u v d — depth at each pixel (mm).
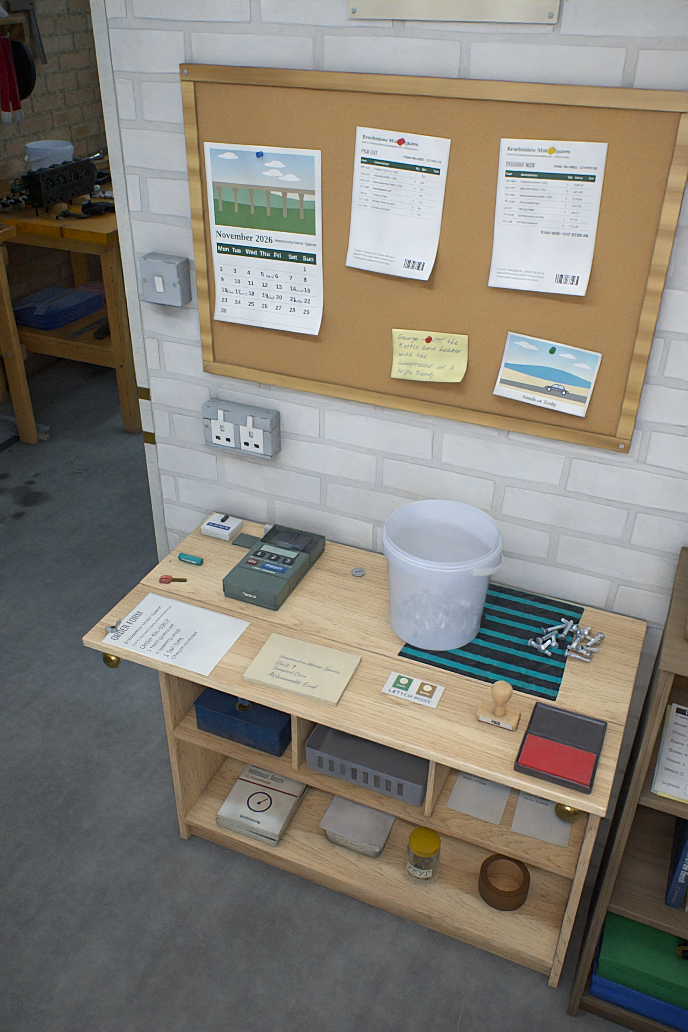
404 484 1624
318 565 1688
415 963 1812
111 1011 1727
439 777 1676
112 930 1870
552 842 1635
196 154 1447
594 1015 1725
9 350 3486
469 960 1818
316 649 1471
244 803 2000
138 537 3120
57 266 4304
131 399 3702
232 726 1815
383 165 1336
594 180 1226
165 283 1569
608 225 1249
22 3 3714
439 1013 1727
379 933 1867
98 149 4384
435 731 1330
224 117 1402
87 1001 1743
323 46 1298
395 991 1763
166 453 1827
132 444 3707
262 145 1399
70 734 2336
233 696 1848
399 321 1454
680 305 1274
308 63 1318
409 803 1706
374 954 1828
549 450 1473
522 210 1285
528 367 1400
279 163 1402
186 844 2050
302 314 1513
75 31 4063
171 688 1816
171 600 1594
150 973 1792
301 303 1509
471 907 1833
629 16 1126
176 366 1705
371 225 1391
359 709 1368
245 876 1980
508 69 1213
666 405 1354
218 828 1995
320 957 1822
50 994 1755
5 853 2027
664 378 1336
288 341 1560
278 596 1554
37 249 4149
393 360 1492
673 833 1654
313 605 1584
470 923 1803
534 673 1437
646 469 1420
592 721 1344
